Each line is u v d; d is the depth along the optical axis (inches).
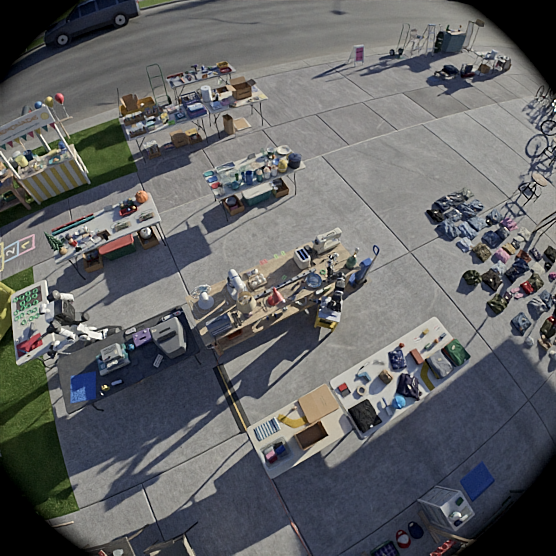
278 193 234.79
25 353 142.41
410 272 204.55
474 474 140.26
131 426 152.92
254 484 140.57
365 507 134.89
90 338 159.21
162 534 127.18
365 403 131.95
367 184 248.26
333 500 136.86
